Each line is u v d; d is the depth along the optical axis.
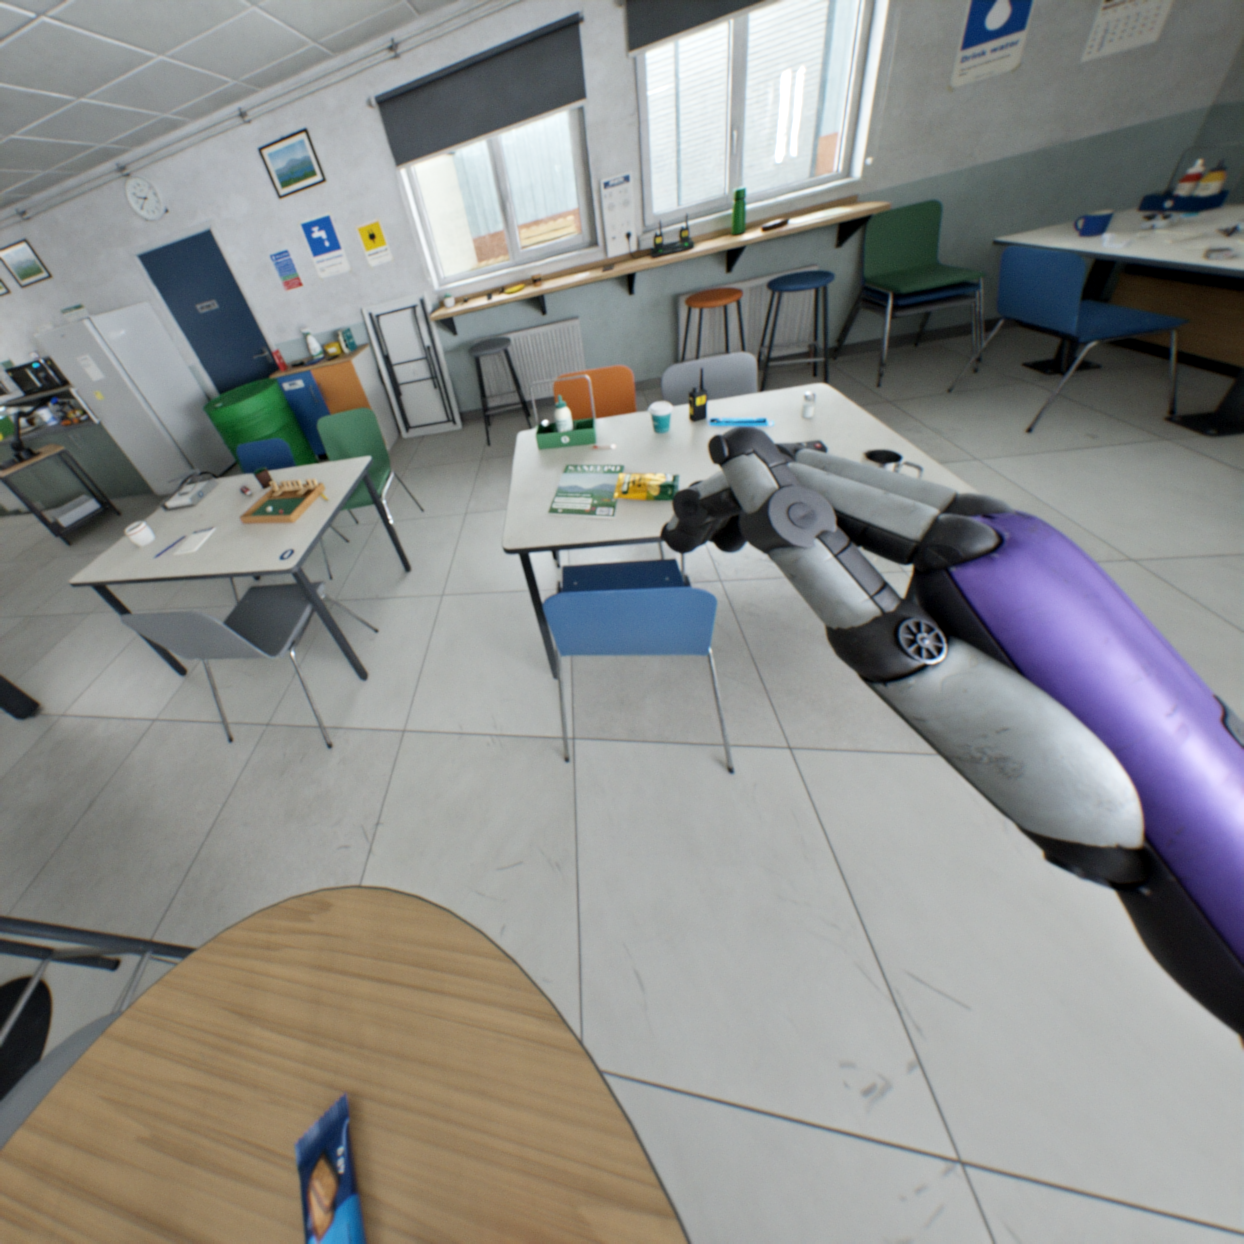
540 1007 0.351
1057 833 0.154
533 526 1.338
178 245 3.591
